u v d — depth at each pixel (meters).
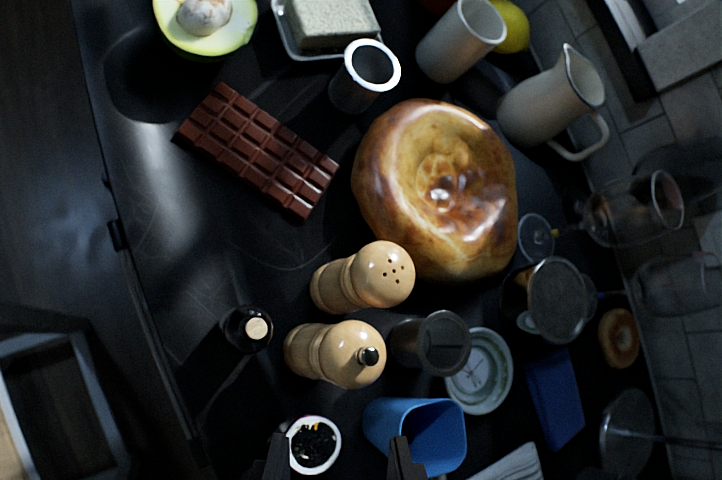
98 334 1.114
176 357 0.368
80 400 1.061
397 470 0.161
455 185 0.500
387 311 0.457
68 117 1.171
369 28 0.466
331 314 0.430
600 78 0.488
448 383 0.443
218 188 0.410
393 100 0.509
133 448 1.092
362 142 0.451
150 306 0.367
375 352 0.287
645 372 0.617
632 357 0.566
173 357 0.367
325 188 0.451
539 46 0.623
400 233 0.427
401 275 0.323
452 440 0.367
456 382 0.464
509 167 0.513
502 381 0.480
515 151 0.576
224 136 0.412
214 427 0.369
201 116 0.406
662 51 0.457
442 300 0.486
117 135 0.379
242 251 0.408
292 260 0.426
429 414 0.397
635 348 0.572
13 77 1.113
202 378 0.373
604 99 0.480
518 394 0.506
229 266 0.401
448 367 0.406
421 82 0.532
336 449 0.381
